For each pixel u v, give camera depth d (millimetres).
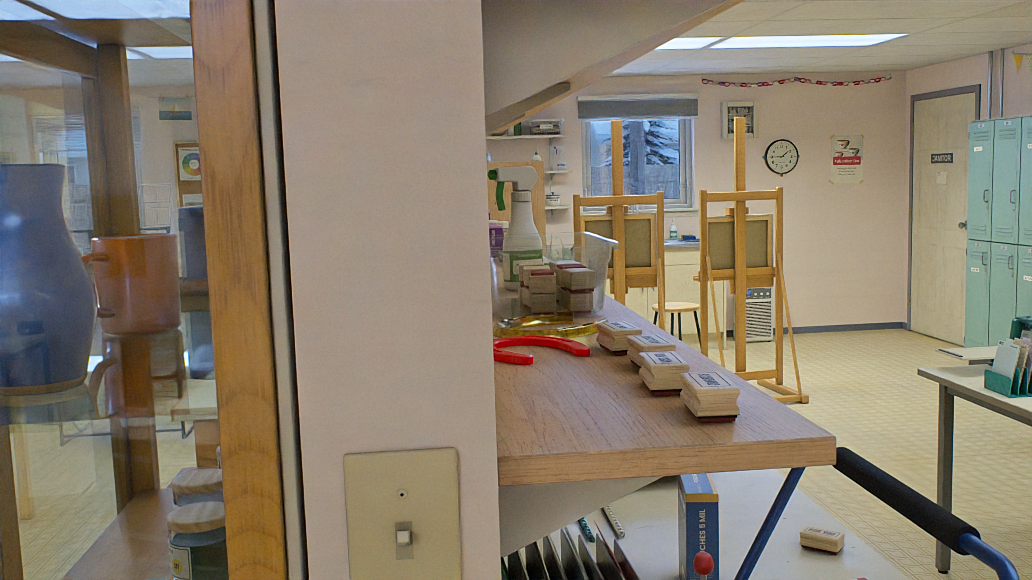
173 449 5532
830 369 7133
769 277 6400
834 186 8581
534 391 858
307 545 594
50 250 670
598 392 847
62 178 688
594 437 703
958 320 7861
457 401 594
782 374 6441
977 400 3258
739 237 6291
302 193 569
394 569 596
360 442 590
